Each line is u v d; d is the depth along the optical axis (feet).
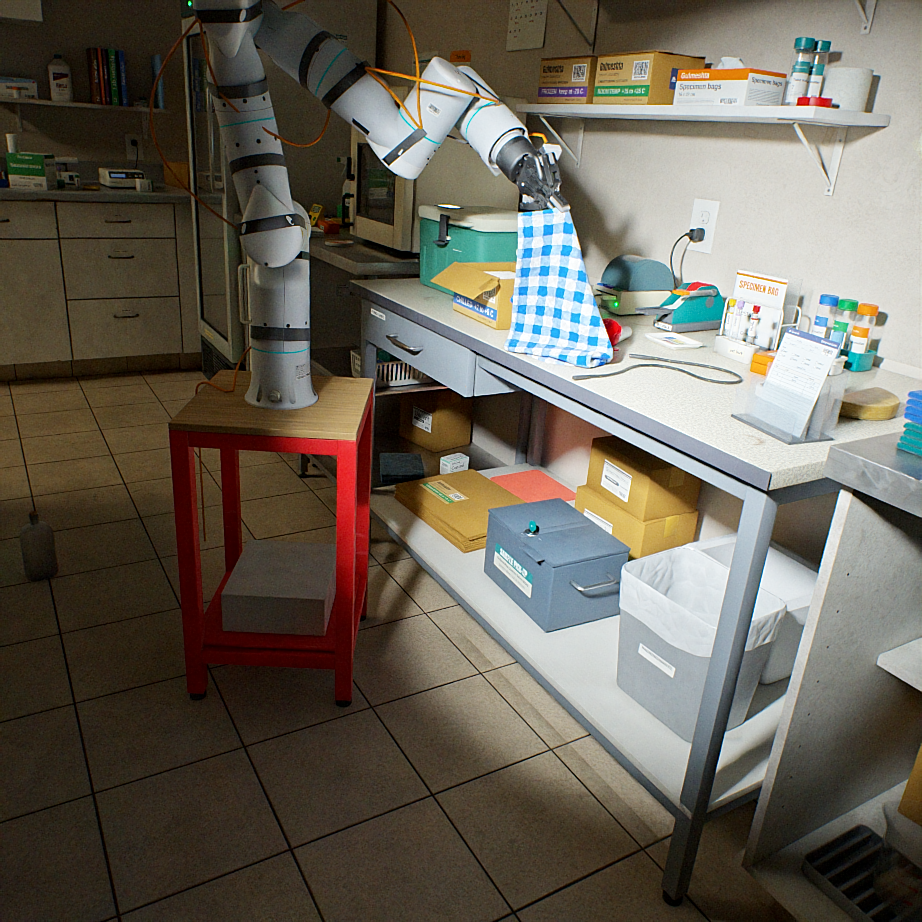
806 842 4.691
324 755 5.661
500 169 5.053
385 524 7.625
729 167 6.394
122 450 10.509
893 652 4.405
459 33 9.464
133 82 13.628
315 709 6.099
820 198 5.749
